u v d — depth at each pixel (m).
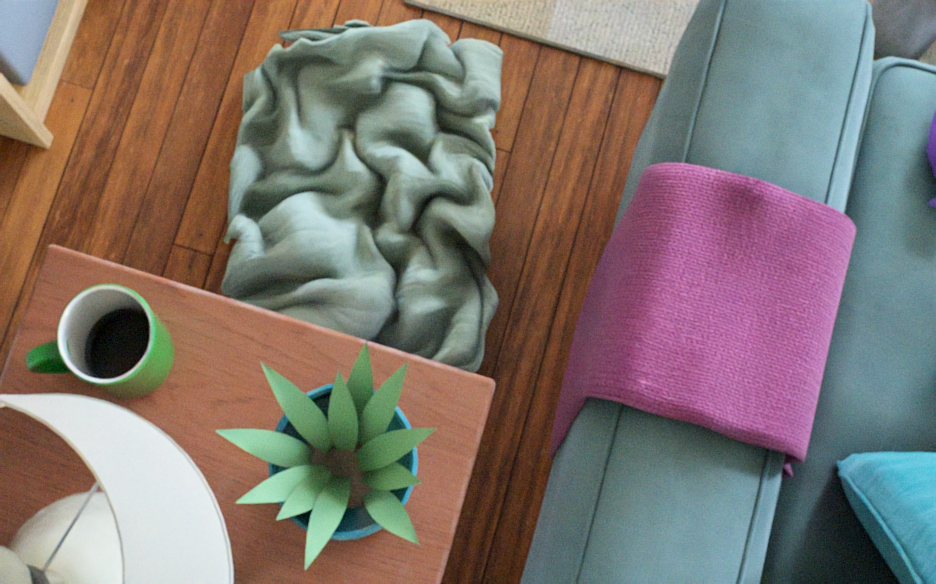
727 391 1.156
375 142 1.786
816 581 1.313
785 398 1.162
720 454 1.158
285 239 1.721
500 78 1.833
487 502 1.761
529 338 1.807
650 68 1.884
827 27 1.244
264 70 1.860
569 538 1.180
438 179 1.744
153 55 1.883
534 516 1.758
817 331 1.181
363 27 1.808
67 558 0.974
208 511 0.940
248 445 1.052
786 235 1.193
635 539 1.142
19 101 1.714
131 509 0.795
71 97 1.869
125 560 0.761
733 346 1.168
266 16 1.898
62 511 1.040
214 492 1.184
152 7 1.898
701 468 1.155
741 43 1.242
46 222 1.831
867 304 1.368
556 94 1.881
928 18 1.846
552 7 1.901
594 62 1.891
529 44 1.896
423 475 1.190
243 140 1.823
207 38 1.890
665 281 1.182
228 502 1.183
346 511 1.113
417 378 1.208
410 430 1.045
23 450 1.189
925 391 1.352
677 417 1.150
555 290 1.822
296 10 1.901
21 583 0.827
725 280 1.186
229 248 1.827
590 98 1.880
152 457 0.893
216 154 1.855
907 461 1.233
